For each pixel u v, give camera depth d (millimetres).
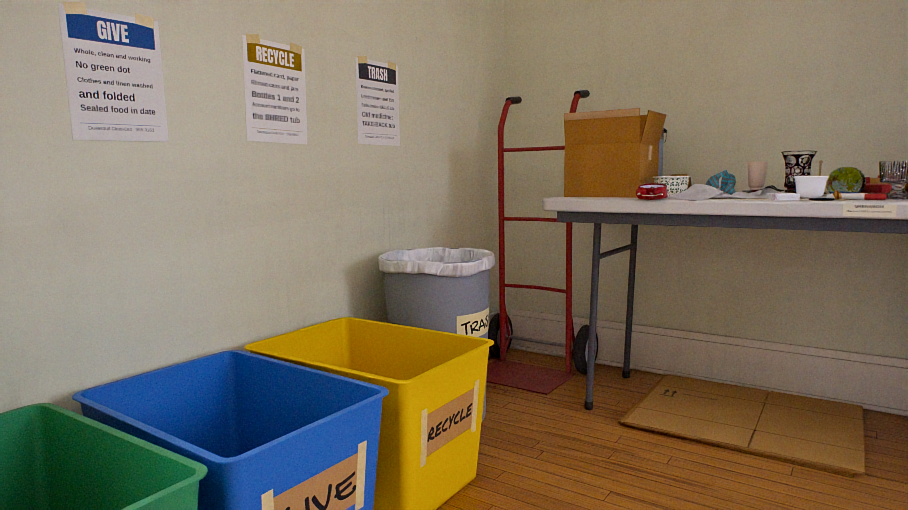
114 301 1391
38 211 1253
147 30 1413
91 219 1339
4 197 1202
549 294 2758
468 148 2554
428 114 2314
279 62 1727
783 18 2114
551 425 1998
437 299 1854
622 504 1518
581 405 2164
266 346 1669
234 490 988
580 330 2458
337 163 1939
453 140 2460
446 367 1449
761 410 2029
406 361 1793
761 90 2179
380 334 1844
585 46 2528
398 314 1913
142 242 1436
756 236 2244
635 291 2529
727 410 2034
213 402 1534
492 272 2781
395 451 1377
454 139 2466
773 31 2136
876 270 2047
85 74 1309
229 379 1569
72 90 1290
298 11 1773
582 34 2529
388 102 2119
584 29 2522
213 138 1572
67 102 1285
